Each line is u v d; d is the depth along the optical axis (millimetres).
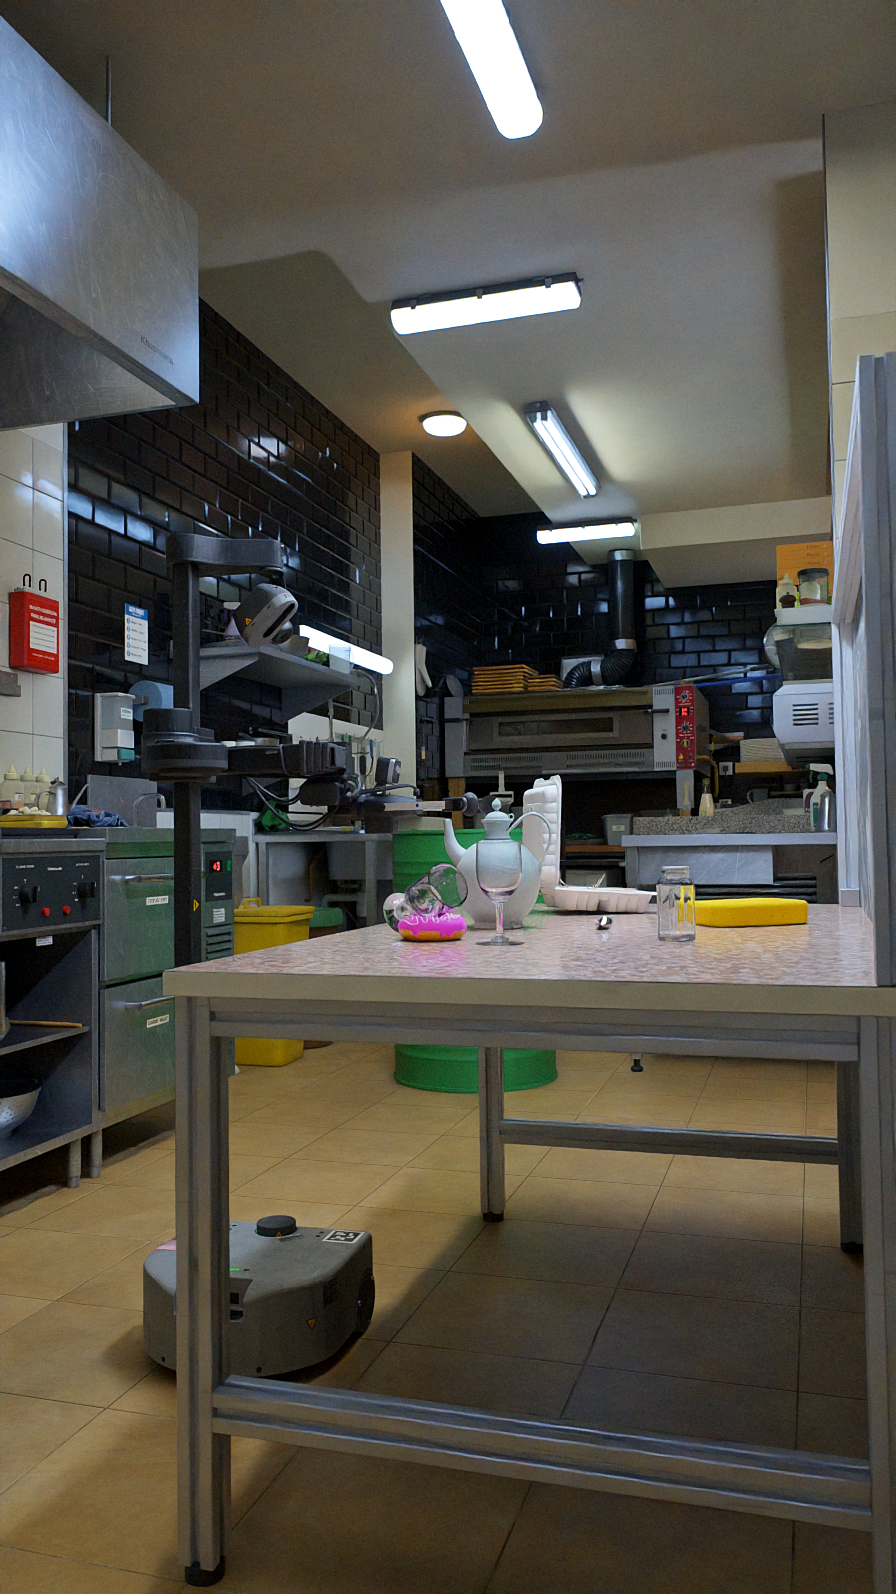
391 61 2835
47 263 2391
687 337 4432
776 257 3826
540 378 4808
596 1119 3528
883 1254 1139
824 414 5269
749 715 7758
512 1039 1255
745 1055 1183
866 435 1160
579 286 3958
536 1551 1399
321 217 3540
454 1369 1881
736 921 1877
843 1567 1360
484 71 2734
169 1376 1871
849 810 2424
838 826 2426
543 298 3923
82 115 2521
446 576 7505
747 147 3211
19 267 2304
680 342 4476
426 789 7007
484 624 8332
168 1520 1474
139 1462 1613
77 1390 1828
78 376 3066
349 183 3359
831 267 3045
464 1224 2586
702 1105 3690
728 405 5141
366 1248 2046
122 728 4289
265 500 5469
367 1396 1328
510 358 4603
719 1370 1864
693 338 4442
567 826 8046
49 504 3906
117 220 2640
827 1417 1710
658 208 3517
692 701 6873
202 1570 1342
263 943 4424
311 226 3591
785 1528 1438
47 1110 2971
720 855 4213
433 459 7074
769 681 7727
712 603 7855
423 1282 2252
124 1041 3035
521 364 4663
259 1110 3709
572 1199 2753
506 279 3951
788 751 4835
